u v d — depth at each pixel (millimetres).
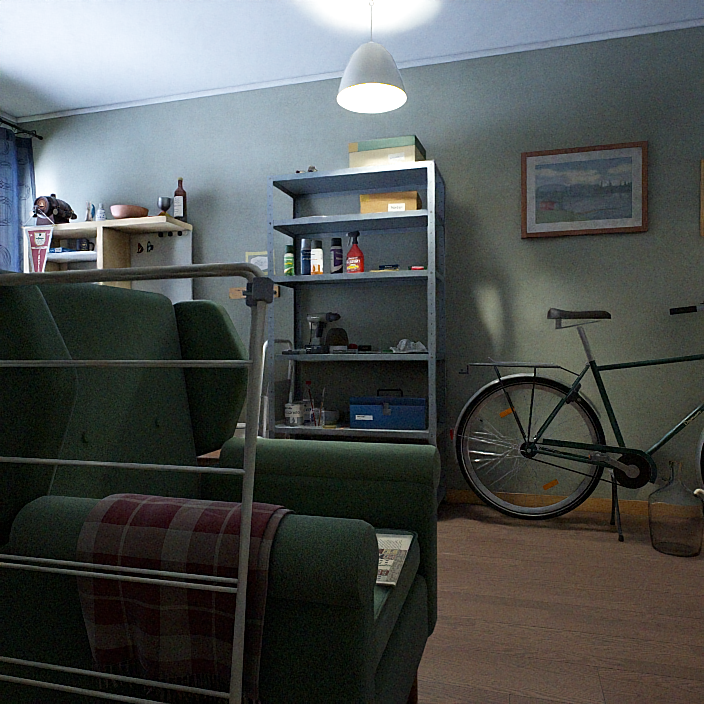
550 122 3108
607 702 1425
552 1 2742
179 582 723
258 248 3590
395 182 3251
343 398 3450
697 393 2932
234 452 1516
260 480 1487
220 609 780
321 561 759
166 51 3179
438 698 1445
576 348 3088
